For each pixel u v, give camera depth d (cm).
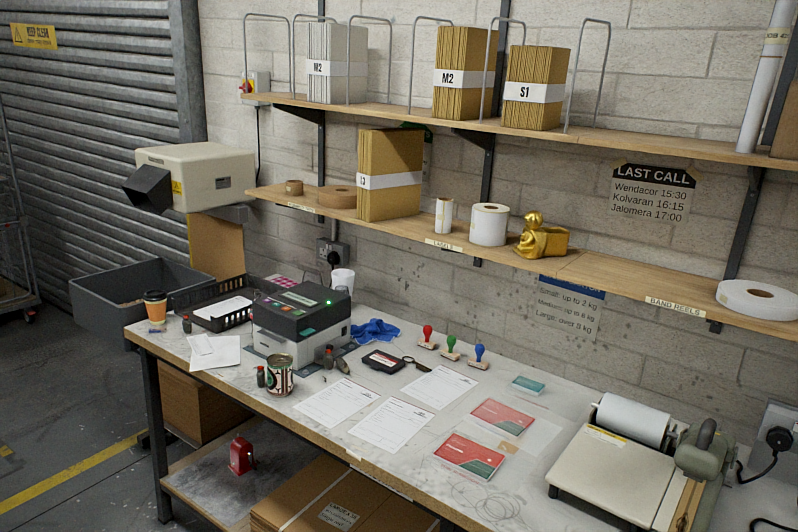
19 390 306.9
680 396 166.8
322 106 183.8
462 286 201.8
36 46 321.7
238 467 222.8
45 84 327.6
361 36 186.3
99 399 302.4
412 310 218.3
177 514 232.2
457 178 191.8
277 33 222.7
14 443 267.9
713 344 157.9
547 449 148.1
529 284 186.0
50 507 233.2
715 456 106.4
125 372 327.7
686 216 153.4
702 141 140.2
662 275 152.4
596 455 138.0
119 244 326.3
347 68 175.4
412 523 188.9
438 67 157.1
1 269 440.0
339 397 164.9
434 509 130.9
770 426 136.8
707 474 105.6
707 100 144.1
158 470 217.9
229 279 227.2
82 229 347.7
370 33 197.6
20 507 232.6
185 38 243.9
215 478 220.9
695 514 122.5
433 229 181.4
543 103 142.4
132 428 281.4
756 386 154.4
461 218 194.9
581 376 183.6
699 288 144.9
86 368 329.7
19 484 244.2
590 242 170.7
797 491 139.4
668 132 151.0
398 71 194.8
